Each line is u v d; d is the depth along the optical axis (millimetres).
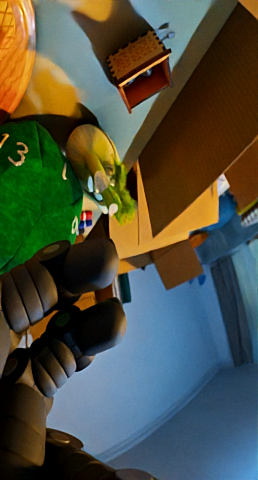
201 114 305
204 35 223
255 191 575
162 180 396
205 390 2350
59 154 206
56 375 66
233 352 2513
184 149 341
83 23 178
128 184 789
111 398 2045
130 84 254
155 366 2484
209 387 2370
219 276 2969
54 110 251
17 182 161
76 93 243
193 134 322
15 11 130
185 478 959
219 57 266
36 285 71
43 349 70
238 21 225
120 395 2106
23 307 66
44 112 247
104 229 664
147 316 2804
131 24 193
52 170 185
